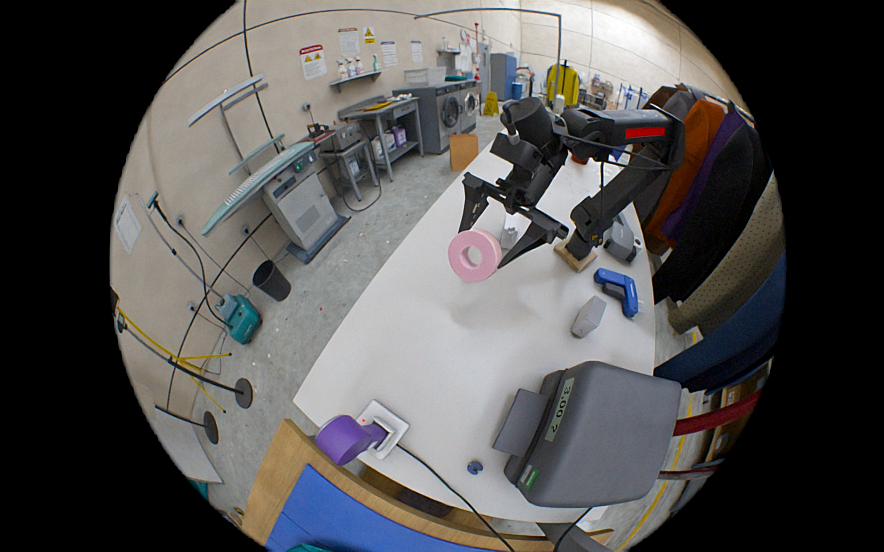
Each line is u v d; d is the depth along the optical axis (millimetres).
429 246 522
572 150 227
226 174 976
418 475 228
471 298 431
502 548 97
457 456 250
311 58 1062
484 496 195
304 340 1262
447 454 253
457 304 425
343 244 1809
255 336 1252
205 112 403
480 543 115
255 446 665
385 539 115
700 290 237
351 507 163
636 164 273
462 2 1972
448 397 317
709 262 265
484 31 3288
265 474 159
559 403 205
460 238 274
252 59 537
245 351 1157
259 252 1583
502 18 3590
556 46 5473
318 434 149
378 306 430
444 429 282
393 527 142
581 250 432
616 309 382
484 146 2928
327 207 1734
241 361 1095
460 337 383
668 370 262
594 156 233
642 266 444
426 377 340
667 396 133
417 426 286
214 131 663
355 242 1812
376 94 2104
